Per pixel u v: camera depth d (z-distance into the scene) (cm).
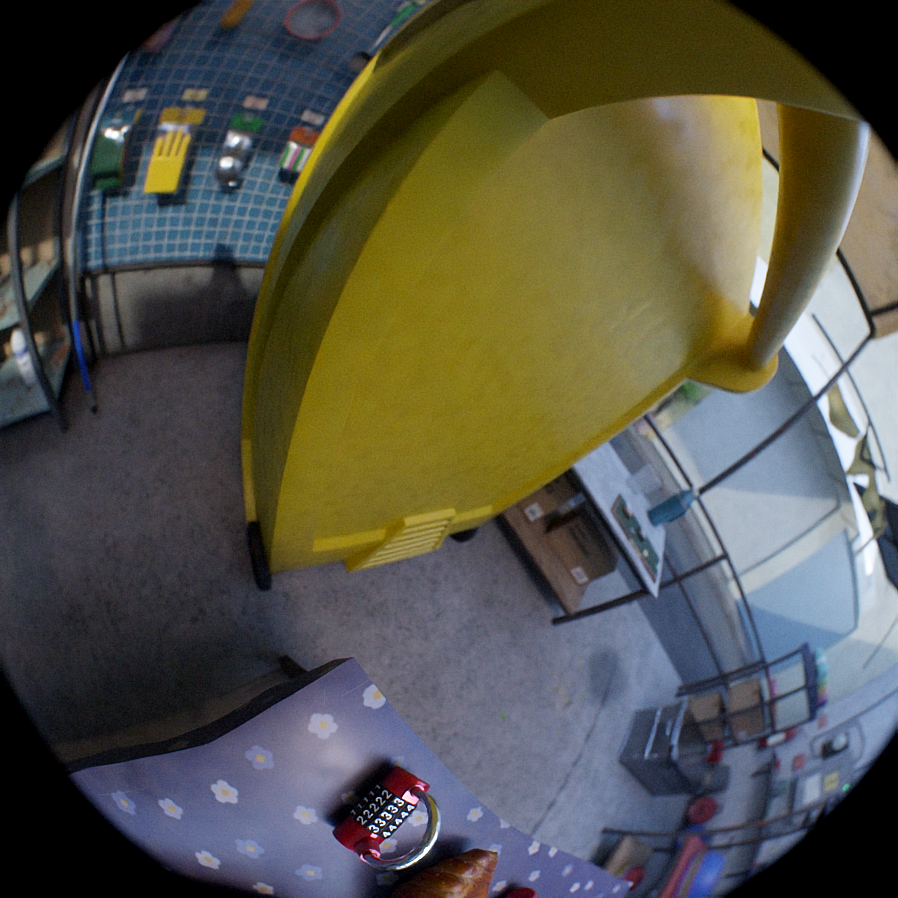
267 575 59.0
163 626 40.3
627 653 142.2
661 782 66.0
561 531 132.8
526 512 137.9
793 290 14.0
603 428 67.9
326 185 14.7
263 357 49.0
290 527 37.4
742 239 20.0
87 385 39.2
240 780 6.0
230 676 45.8
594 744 87.8
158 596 43.8
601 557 122.2
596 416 56.7
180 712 21.7
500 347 26.1
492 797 54.8
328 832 5.9
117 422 53.6
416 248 12.7
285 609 68.6
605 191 13.7
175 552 54.3
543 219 15.2
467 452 45.1
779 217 9.2
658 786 66.8
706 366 50.7
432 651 87.5
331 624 74.5
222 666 46.1
